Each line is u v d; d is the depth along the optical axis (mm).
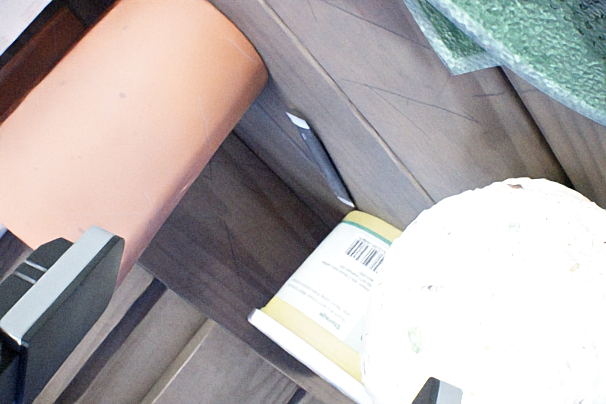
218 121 353
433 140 308
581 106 187
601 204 253
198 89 340
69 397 587
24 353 119
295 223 590
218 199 546
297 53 326
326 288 462
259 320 468
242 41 348
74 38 415
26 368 121
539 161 259
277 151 506
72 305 132
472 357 207
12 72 394
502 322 206
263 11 309
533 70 184
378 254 464
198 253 547
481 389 207
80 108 322
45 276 130
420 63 256
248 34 345
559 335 201
